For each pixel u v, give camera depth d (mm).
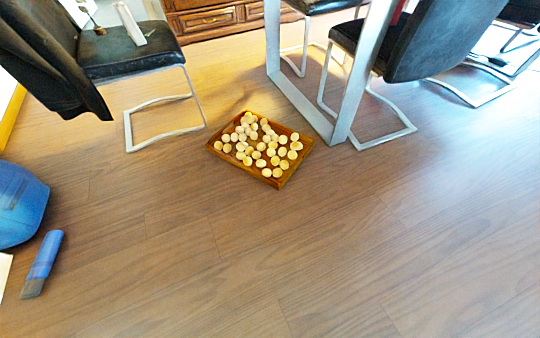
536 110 1297
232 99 1465
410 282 776
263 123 1238
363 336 689
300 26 2171
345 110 985
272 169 1084
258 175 1031
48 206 1010
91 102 885
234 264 830
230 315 732
